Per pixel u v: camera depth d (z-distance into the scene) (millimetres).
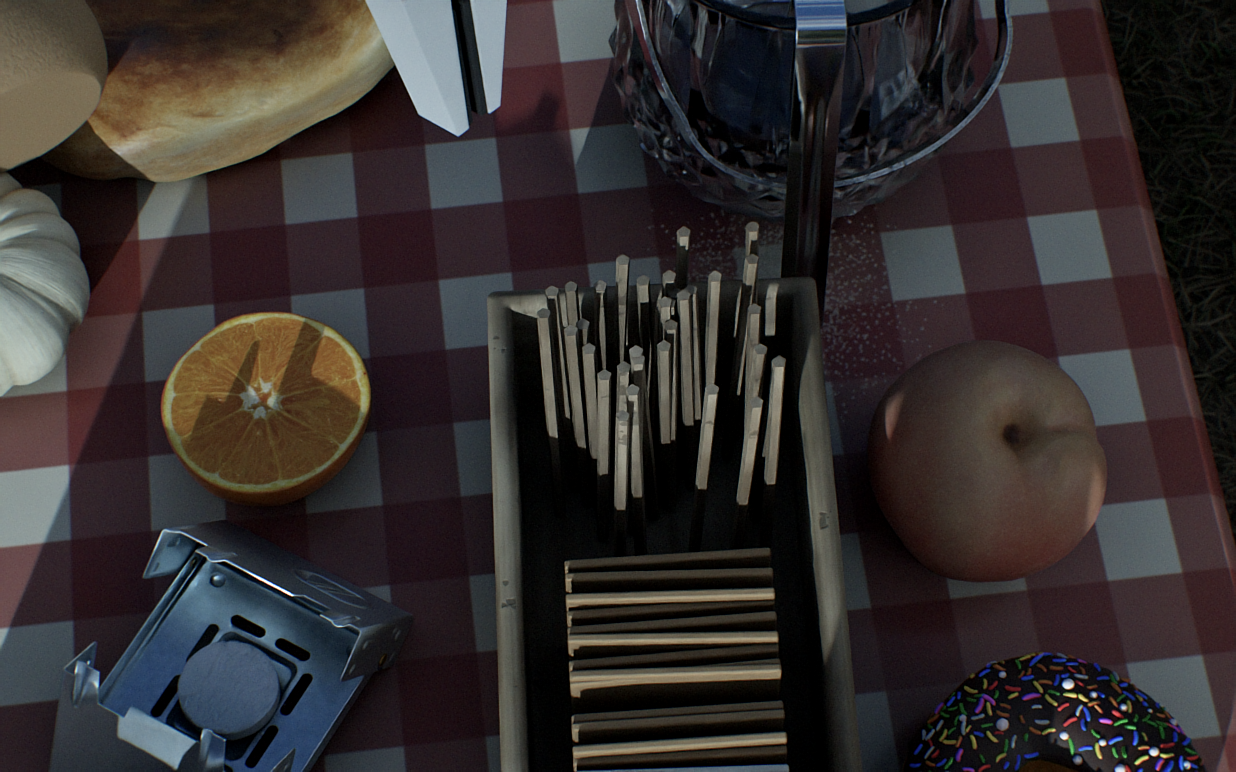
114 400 1009
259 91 1032
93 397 1010
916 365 942
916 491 923
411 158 1057
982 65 1074
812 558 913
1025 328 1018
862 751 941
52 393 1011
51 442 1001
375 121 1066
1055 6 1087
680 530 973
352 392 972
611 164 1055
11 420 1006
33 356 984
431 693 953
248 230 1043
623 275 880
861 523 982
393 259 1036
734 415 957
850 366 1012
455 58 611
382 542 981
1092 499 925
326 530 983
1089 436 929
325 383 975
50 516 987
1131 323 1019
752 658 888
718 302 884
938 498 918
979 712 898
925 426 918
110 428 1004
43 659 961
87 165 1031
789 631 954
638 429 877
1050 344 1015
